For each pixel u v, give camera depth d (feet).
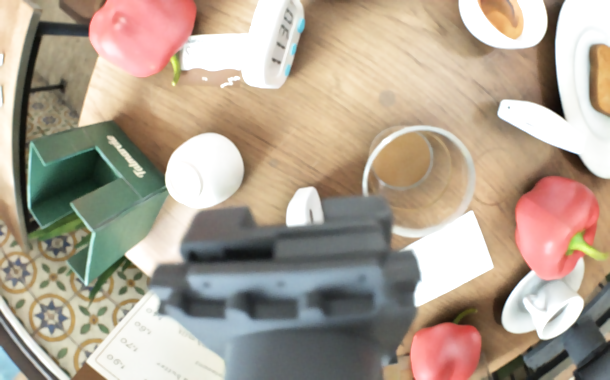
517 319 0.712
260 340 0.222
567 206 0.398
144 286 2.402
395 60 0.542
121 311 1.991
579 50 0.377
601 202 0.525
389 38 0.523
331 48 0.556
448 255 0.701
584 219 0.363
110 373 0.408
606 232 0.552
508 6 0.355
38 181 0.509
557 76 0.445
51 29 0.839
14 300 1.146
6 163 1.021
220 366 0.610
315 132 0.641
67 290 1.694
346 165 0.659
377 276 0.199
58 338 1.297
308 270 0.194
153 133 0.714
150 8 0.378
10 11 0.557
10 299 1.114
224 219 0.254
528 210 0.496
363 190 0.676
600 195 0.519
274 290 0.209
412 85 0.557
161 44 0.460
